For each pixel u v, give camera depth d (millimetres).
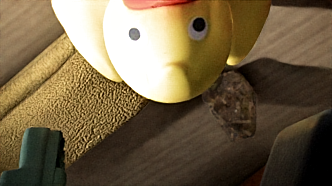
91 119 475
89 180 550
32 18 448
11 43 459
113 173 547
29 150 262
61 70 449
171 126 519
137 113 477
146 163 543
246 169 556
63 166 278
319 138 114
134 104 472
